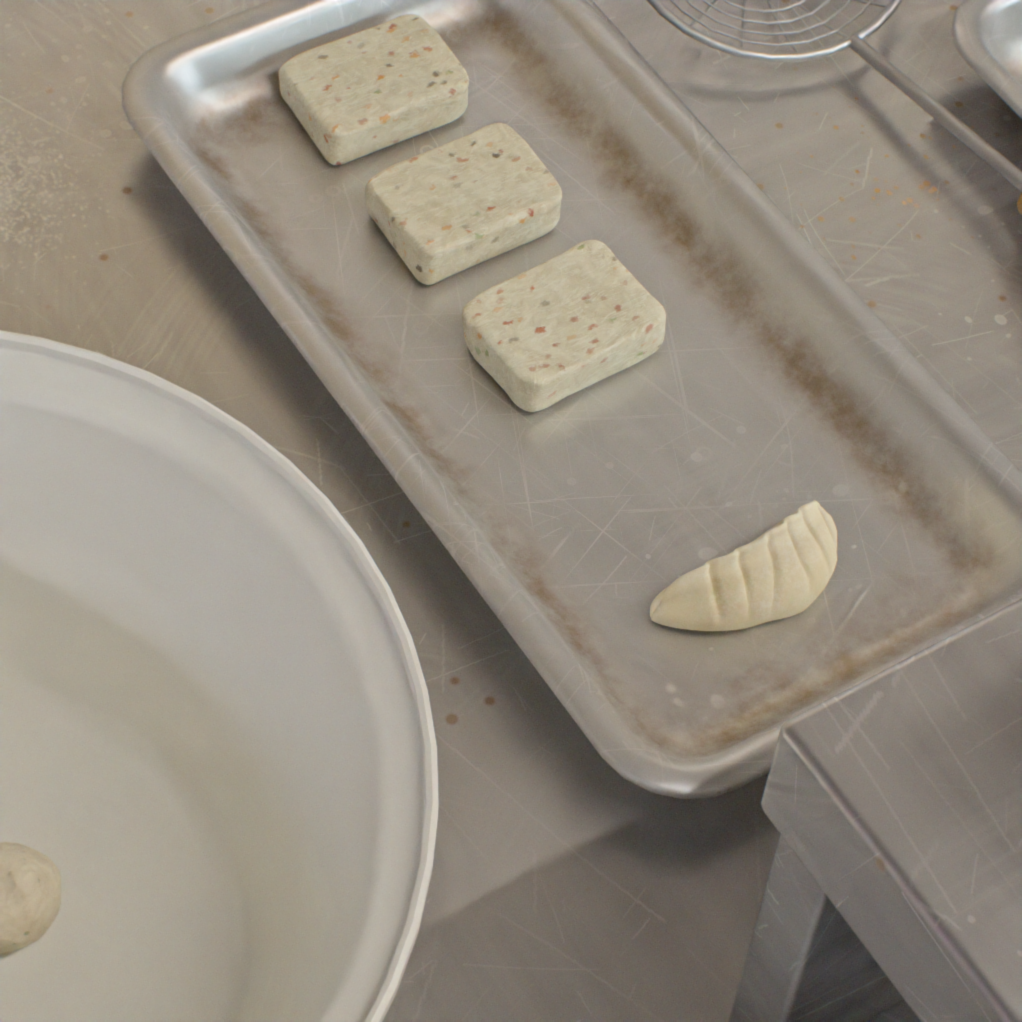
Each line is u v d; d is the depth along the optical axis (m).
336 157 0.897
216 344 0.853
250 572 0.693
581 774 0.760
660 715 0.773
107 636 0.739
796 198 0.976
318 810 0.675
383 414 0.808
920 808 0.568
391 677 0.652
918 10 1.044
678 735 0.768
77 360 0.704
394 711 0.647
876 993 0.699
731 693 0.779
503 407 0.842
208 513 0.697
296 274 0.869
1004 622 0.600
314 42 0.926
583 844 0.745
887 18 1.019
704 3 1.040
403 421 0.831
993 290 0.953
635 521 0.816
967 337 0.938
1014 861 0.561
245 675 0.707
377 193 0.872
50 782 0.744
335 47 0.914
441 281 0.874
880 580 0.807
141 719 0.746
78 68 0.928
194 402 0.694
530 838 0.746
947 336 0.938
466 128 0.919
